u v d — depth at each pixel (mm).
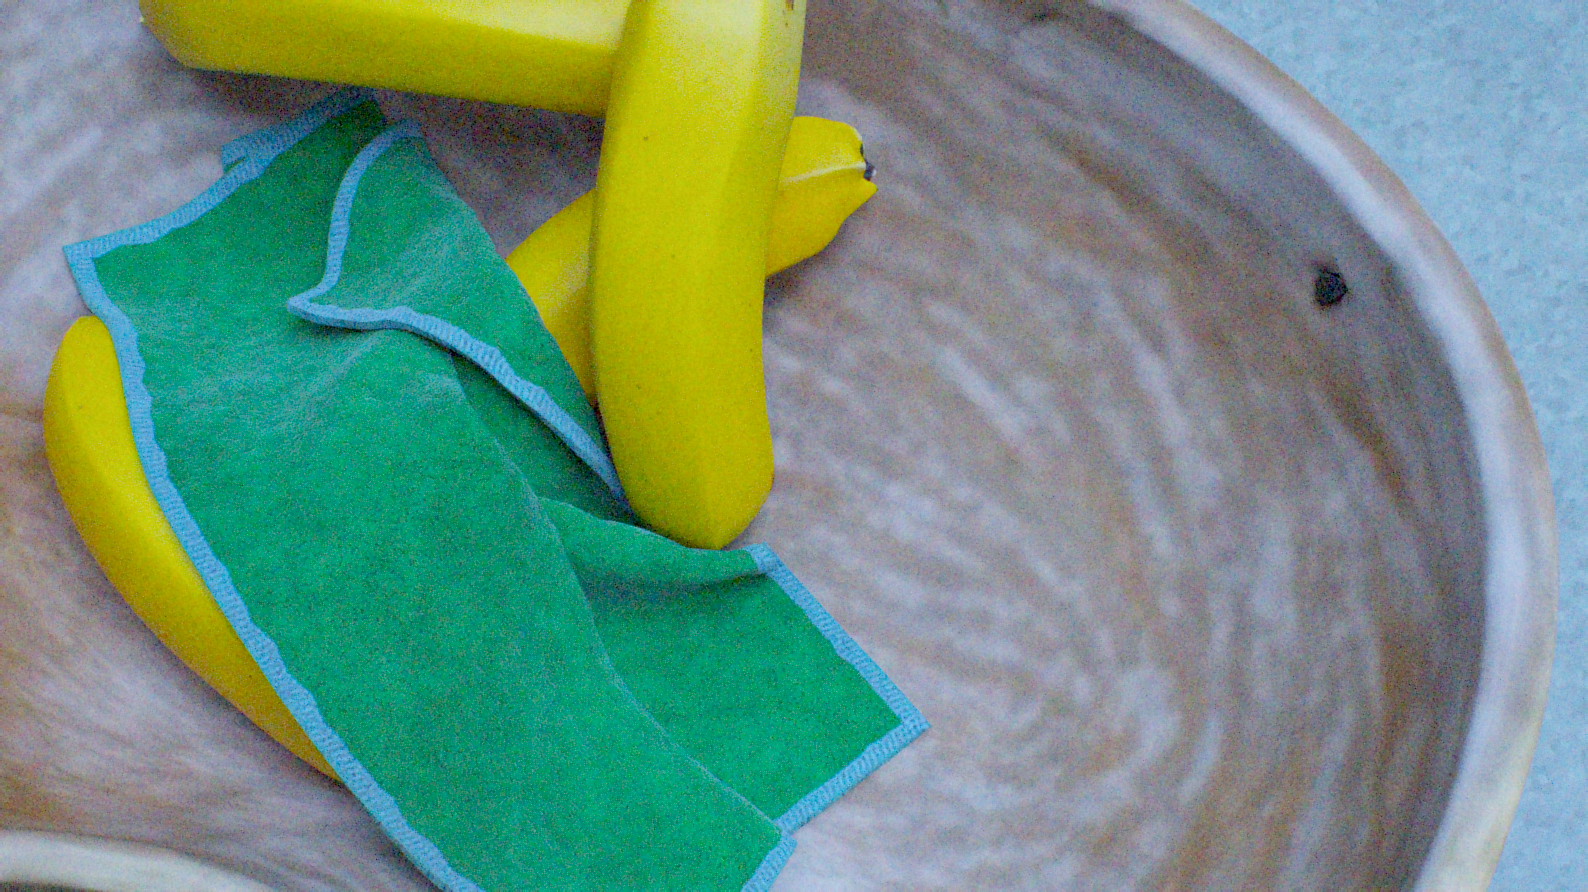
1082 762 533
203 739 542
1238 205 512
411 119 588
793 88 504
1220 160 509
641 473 530
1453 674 461
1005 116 540
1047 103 532
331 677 503
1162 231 530
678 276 498
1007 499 556
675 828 527
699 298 500
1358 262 488
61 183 597
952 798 542
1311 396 514
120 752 533
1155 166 524
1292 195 497
